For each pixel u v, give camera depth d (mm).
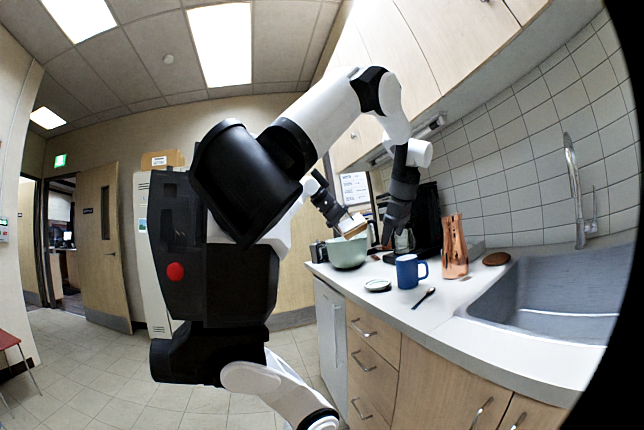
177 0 1316
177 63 2040
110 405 696
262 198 270
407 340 373
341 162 1419
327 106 304
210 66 2201
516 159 417
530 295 250
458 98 523
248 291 385
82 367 981
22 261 1882
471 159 651
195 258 380
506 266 343
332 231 2484
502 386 85
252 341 400
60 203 5164
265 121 2821
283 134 304
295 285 2282
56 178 2408
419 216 862
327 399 948
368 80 304
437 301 393
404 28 608
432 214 792
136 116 2716
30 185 2210
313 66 2434
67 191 5636
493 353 135
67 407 455
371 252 1203
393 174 510
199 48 1905
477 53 339
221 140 293
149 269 1898
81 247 2171
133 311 2167
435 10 433
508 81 373
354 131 1184
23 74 990
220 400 1024
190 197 367
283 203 265
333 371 927
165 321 1794
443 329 275
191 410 884
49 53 1177
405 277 551
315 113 301
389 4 641
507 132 447
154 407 834
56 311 1907
